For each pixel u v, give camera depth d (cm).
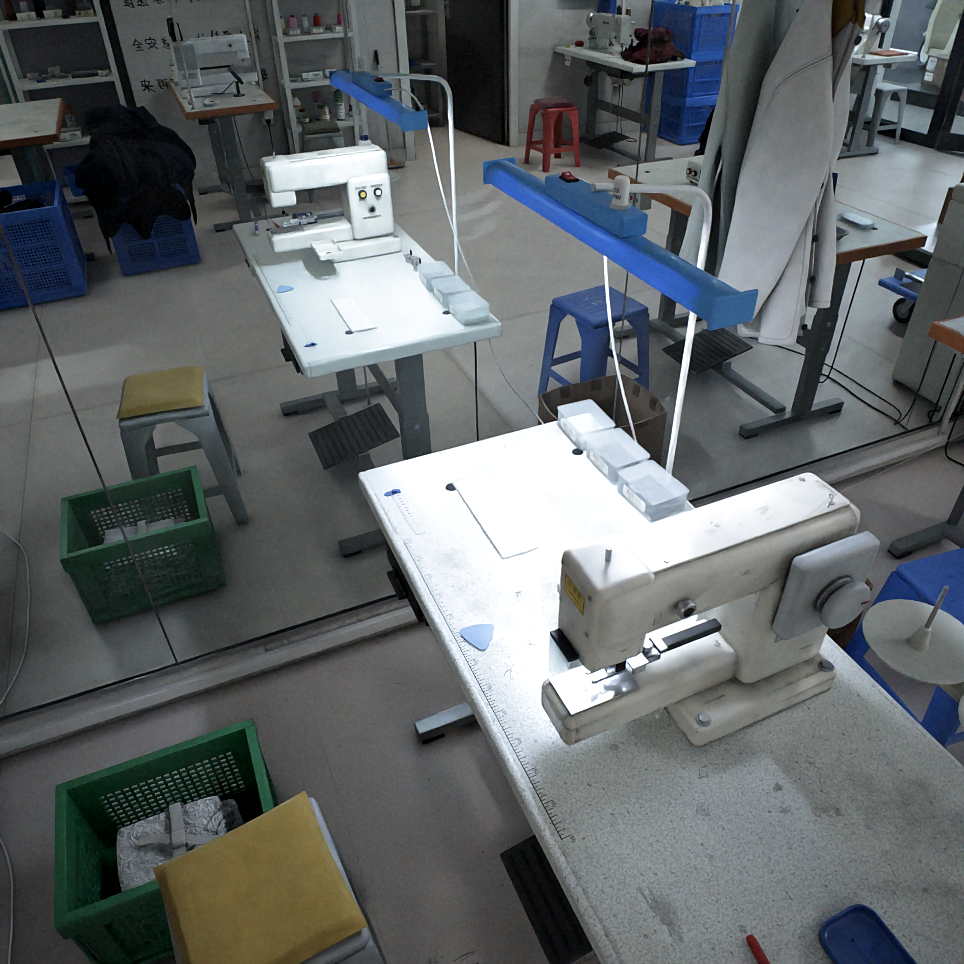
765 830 91.5
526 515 140.3
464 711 190.6
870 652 208.1
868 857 88.5
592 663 86.6
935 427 276.2
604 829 92.2
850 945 80.6
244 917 110.5
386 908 157.1
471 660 113.5
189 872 115.8
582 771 98.5
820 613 92.3
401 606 214.1
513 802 175.6
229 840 119.9
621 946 81.5
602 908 84.8
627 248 97.2
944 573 169.1
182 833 152.0
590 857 89.5
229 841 119.7
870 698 106.4
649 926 83.1
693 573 83.7
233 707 198.2
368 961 114.7
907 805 93.5
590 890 86.4
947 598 163.0
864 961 79.3
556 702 95.6
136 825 155.8
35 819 173.7
